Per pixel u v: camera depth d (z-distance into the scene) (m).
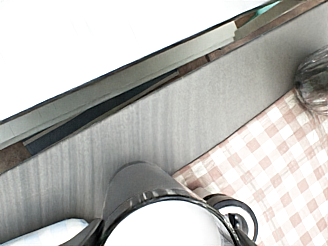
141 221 0.135
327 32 0.292
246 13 0.365
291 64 0.284
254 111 0.276
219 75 0.269
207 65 0.267
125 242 0.134
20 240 0.211
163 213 0.137
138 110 0.254
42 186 0.238
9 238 0.233
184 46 0.872
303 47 0.286
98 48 0.317
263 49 0.277
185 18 0.336
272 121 0.278
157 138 0.257
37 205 0.237
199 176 0.264
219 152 0.268
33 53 0.303
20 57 0.301
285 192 0.283
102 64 0.318
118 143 0.250
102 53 0.318
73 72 0.312
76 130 0.950
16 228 0.234
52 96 0.308
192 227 0.139
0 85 0.297
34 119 0.788
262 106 0.278
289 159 0.284
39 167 0.237
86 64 0.314
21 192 0.235
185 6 0.336
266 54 0.278
